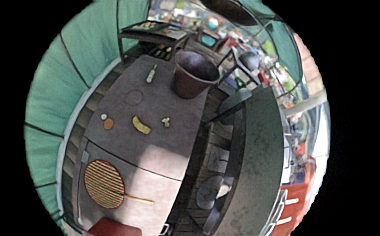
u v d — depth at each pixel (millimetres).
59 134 366
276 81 1713
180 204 585
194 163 757
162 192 370
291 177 569
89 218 185
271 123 225
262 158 224
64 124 433
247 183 236
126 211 291
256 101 325
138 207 317
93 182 274
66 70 232
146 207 328
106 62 648
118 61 725
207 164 608
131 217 287
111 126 368
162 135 435
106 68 666
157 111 455
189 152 452
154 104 458
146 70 495
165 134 440
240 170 298
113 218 251
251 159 270
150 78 450
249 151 295
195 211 499
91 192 254
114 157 348
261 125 273
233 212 211
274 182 139
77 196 208
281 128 177
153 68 513
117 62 720
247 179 246
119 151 361
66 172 373
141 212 312
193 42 1311
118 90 419
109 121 369
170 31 546
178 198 646
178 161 427
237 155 452
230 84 801
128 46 806
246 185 236
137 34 445
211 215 330
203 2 138
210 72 431
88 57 377
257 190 183
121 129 386
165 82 509
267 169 186
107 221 210
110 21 256
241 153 333
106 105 384
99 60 540
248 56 430
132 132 398
